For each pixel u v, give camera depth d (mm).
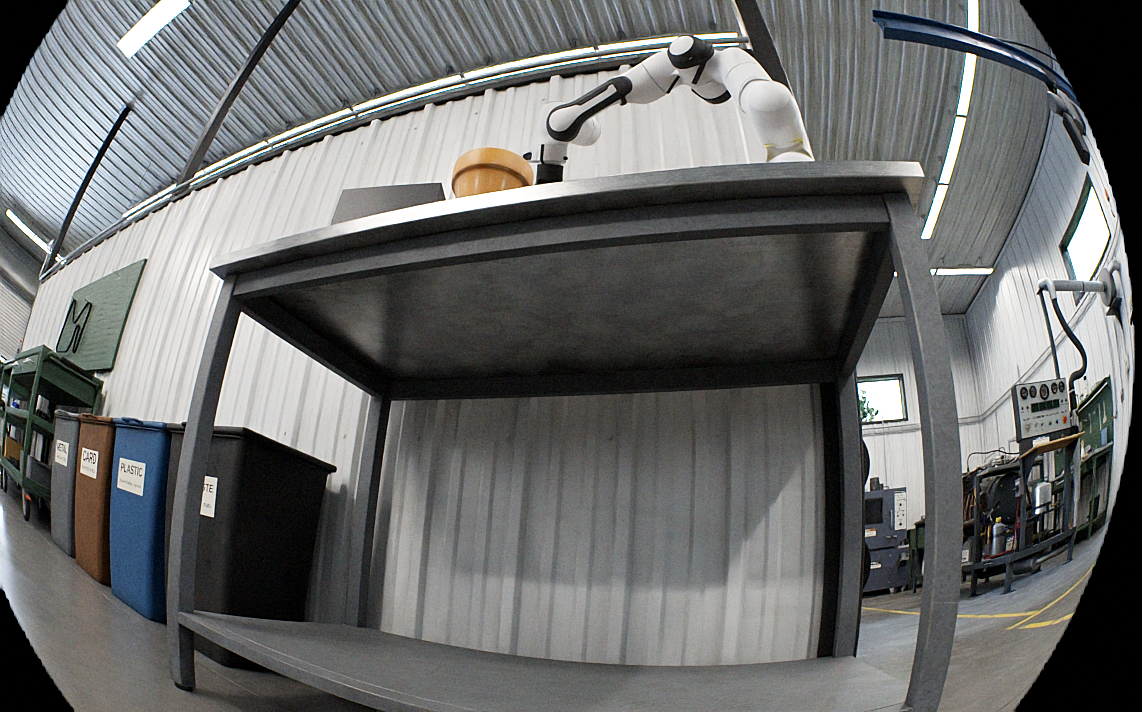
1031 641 757
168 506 1248
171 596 787
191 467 883
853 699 543
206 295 2181
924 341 580
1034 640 740
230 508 1163
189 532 850
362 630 1254
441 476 1493
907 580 5861
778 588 1119
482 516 1407
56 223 6762
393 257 901
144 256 2606
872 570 6131
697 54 1178
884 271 770
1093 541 1787
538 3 4014
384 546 1463
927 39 2220
